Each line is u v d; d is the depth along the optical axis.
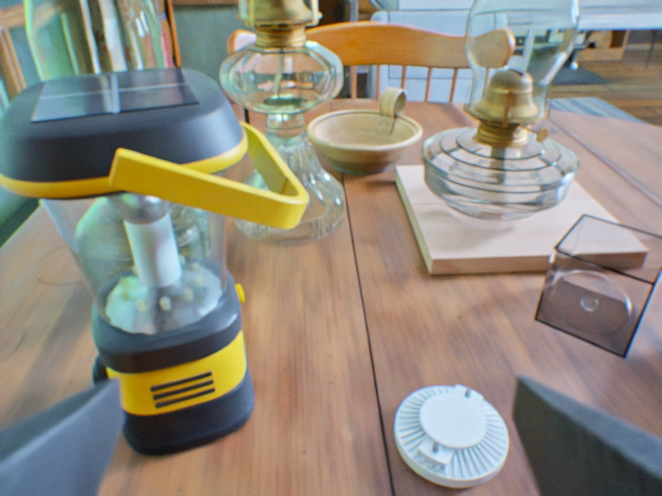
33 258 0.542
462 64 1.054
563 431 0.085
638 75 4.075
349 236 0.576
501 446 0.331
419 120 0.915
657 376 0.395
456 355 0.416
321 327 0.446
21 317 0.460
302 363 0.410
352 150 0.664
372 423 0.360
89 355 0.419
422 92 1.270
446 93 1.268
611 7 1.741
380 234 0.579
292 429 0.356
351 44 1.093
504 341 0.430
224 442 0.347
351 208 0.633
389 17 1.305
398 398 0.379
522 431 0.100
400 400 0.377
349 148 0.664
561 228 0.549
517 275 0.510
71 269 0.524
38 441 0.074
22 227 0.598
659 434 0.350
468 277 0.508
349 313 0.462
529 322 0.450
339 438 0.349
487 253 0.508
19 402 0.378
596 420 0.082
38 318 0.459
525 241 0.527
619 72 4.158
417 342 0.429
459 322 0.450
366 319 0.455
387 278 0.507
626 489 0.071
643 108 3.349
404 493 0.315
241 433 0.353
